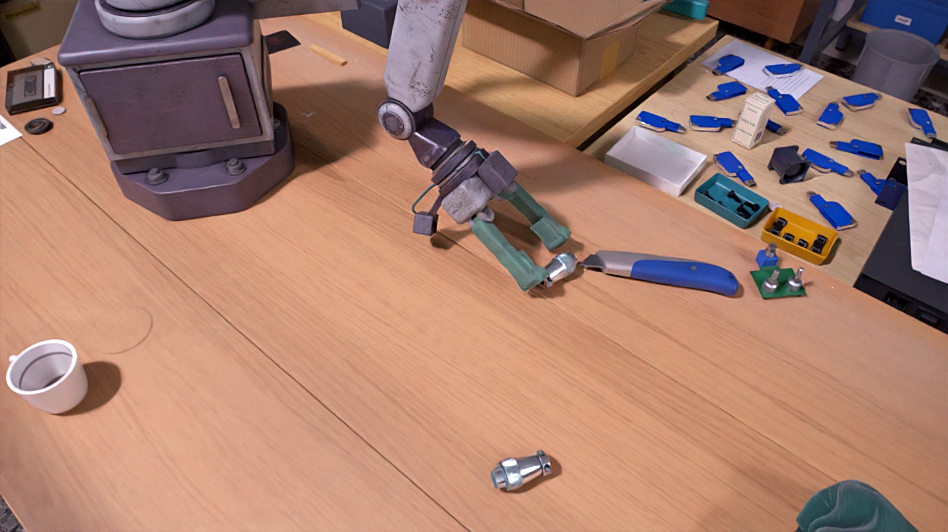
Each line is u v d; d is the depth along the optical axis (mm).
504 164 717
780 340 720
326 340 709
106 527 567
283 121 899
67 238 806
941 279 779
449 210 721
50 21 2213
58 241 802
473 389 671
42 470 601
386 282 767
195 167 827
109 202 851
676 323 734
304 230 823
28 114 982
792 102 1093
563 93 1080
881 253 814
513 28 1074
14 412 641
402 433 636
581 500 593
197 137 793
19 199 853
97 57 697
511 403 661
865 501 515
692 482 607
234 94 766
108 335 707
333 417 646
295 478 602
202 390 663
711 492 600
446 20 607
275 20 1192
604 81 1108
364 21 1159
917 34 2363
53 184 874
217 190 810
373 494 593
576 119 1031
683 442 634
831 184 967
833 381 685
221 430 633
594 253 805
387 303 745
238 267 778
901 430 646
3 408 643
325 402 657
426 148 716
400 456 619
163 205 810
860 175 977
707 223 846
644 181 959
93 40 708
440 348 705
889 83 2210
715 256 806
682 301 756
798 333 727
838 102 1117
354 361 691
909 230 843
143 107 750
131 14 696
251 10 769
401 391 668
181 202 810
